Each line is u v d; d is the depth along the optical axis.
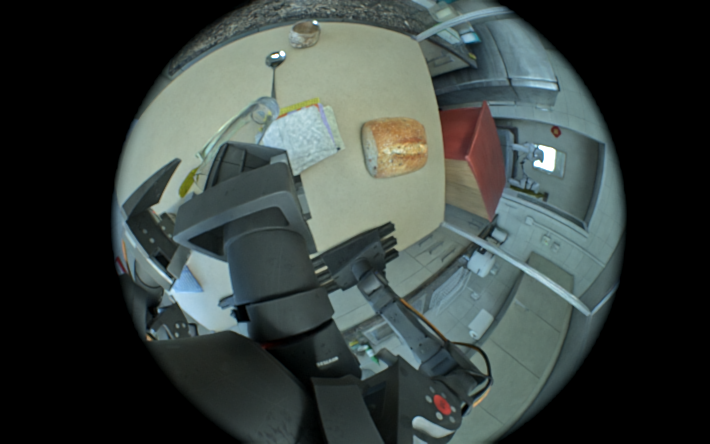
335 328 0.065
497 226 1.416
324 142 0.256
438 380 0.069
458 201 1.166
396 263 1.210
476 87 0.546
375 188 0.423
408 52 0.256
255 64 0.124
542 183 1.308
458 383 0.073
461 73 0.550
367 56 0.231
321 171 0.333
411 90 0.335
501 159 0.757
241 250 0.052
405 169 0.347
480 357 0.488
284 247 0.065
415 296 0.876
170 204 0.129
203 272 0.235
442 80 0.723
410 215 0.538
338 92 0.262
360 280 0.386
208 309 0.257
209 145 0.162
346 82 0.256
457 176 0.759
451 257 1.103
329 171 0.343
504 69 0.264
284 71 0.175
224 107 0.145
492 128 0.558
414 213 0.544
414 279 1.025
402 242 0.575
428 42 0.286
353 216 0.425
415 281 1.007
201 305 0.236
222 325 0.301
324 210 0.376
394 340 1.050
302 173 0.313
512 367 0.277
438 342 0.193
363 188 0.405
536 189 1.220
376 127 0.284
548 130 0.755
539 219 0.835
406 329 0.238
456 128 0.632
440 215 0.640
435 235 1.398
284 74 0.180
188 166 0.144
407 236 0.576
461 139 0.593
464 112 0.601
